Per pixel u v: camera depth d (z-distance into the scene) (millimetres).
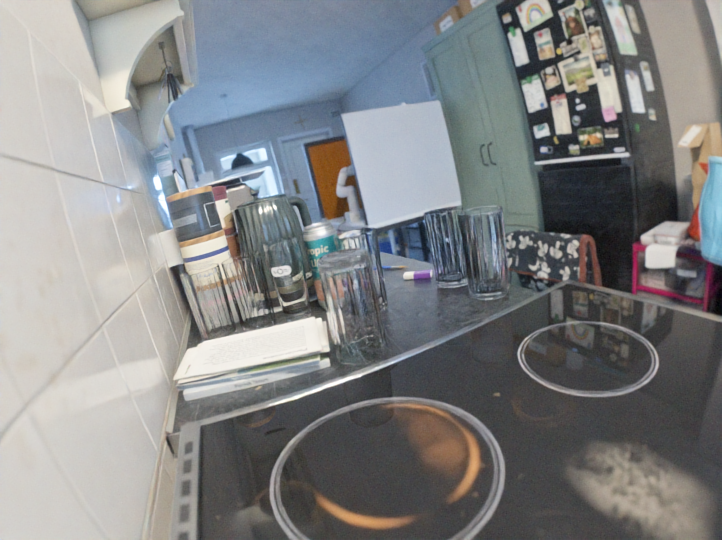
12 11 237
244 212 762
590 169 1310
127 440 281
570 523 137
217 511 244
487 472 205
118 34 547
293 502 238
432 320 507
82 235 323
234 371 486
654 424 162
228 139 5323
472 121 2195
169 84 718
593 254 1313
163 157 905
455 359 362
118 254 432
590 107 1190
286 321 687
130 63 561
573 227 1517
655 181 1139
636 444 158
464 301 535
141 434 318
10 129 213
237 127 5312
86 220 344
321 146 3315
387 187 2357
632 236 1162
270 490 256
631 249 1182
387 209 2382
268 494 252
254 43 2730
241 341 566
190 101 3854
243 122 5313
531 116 1570
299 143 5573
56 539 138
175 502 254
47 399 186
